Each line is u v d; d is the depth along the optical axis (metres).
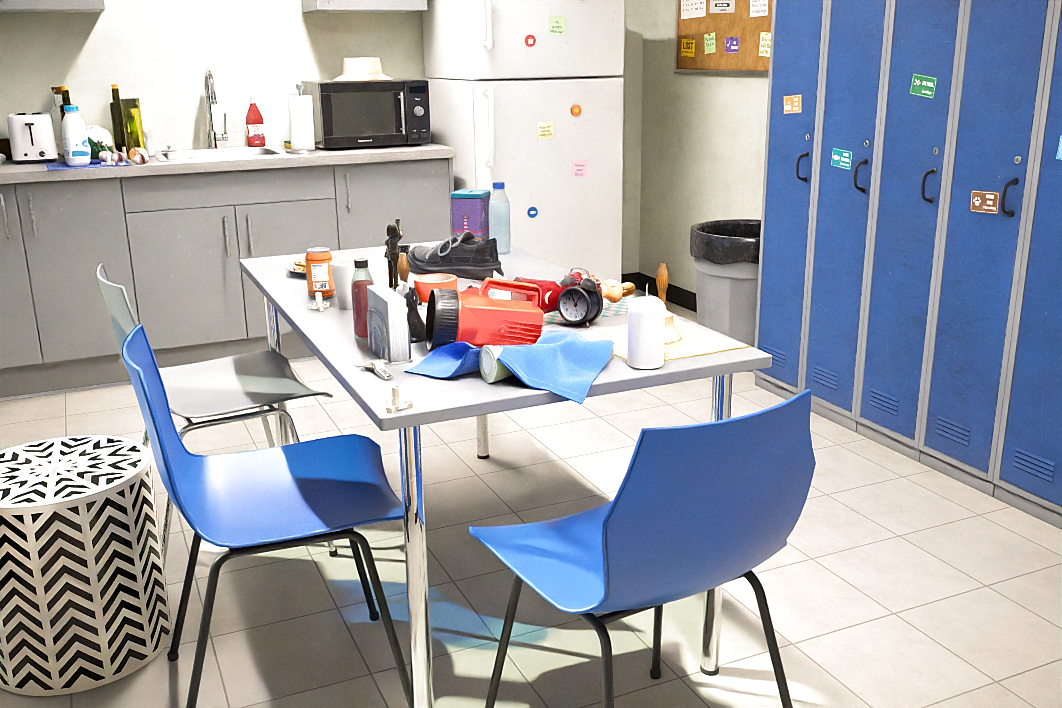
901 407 3.348
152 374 2.061
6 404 4.006
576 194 4.613
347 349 2.063
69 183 3.891
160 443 1.745
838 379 3.618
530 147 4.459
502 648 1.908
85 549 2.112
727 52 4.678
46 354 4.017
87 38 4.302
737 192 4.782
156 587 2.297
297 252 4.324
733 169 4.787
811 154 3.592
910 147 3.164
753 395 3.985
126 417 3.843
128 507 2.178
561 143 4.516
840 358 3.593
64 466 2.238
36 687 2.163
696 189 5.096
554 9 4.339
